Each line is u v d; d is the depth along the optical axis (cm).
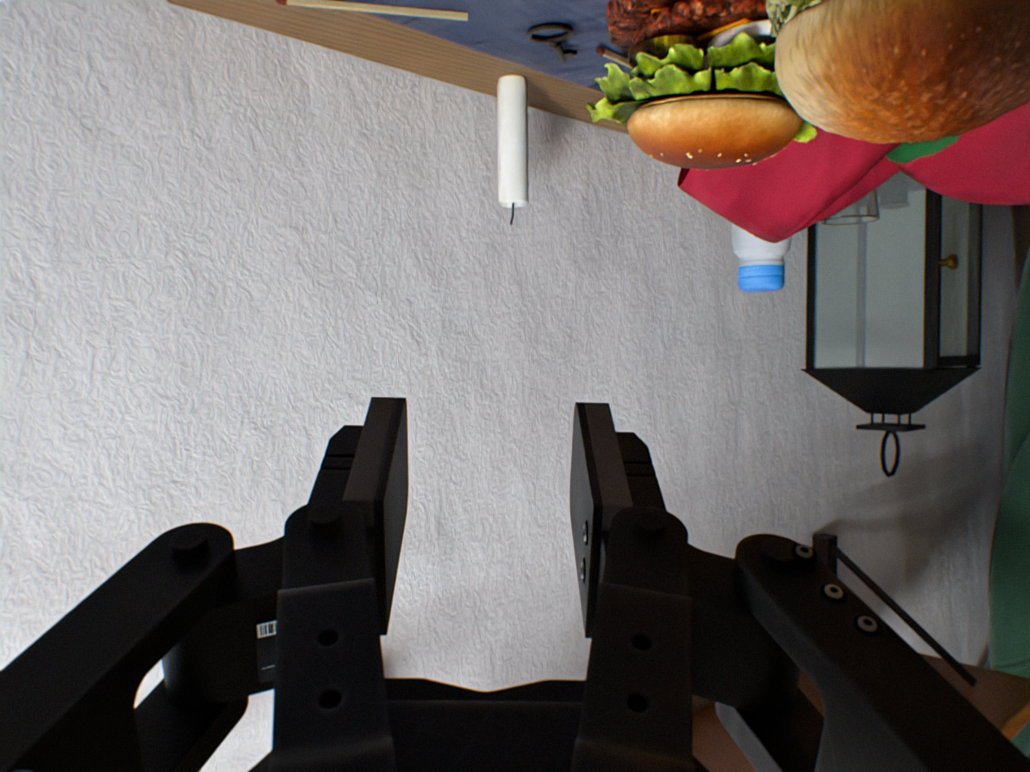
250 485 50.2
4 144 41.0
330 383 53.8
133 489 45.7
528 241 65.8
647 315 76.7
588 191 70.6
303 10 46.7
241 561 13.1
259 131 50.1
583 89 60.5
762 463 91.4
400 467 16.3
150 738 12.3
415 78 57.9
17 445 41.8
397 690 10.6
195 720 12.6
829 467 102.2
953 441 130.5
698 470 83.0
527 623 66.8
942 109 29.5
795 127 40.5
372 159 55.6
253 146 49.9
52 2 42.3
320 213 53.0
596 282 71.7
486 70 56.3
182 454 47.4
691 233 81.2
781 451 94.2
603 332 72.5
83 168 43.5
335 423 54.1
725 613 12.6
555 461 68.6
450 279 60.4
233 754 50.0
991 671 92.6
